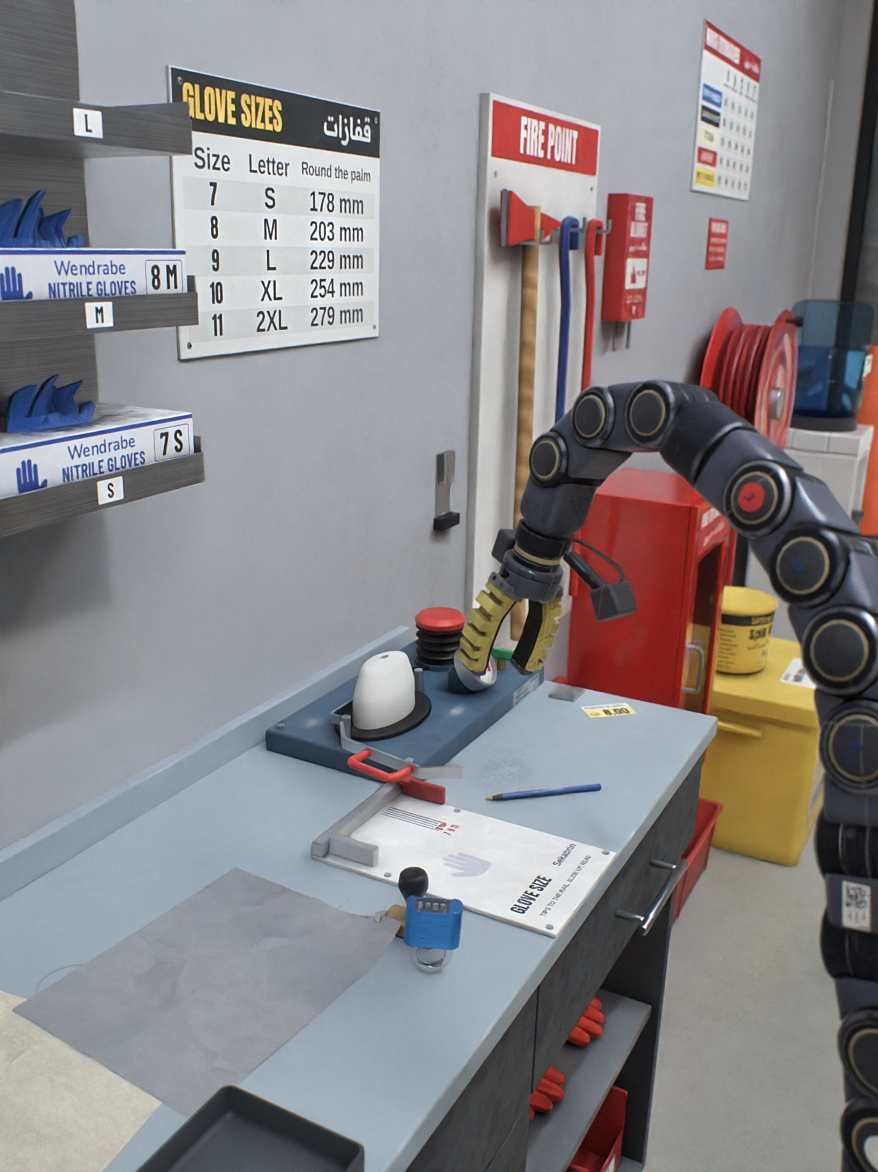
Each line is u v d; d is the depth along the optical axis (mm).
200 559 1290
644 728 1493
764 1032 2223
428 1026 911
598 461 812
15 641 1061
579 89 2044
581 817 1255
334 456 1509
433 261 1663
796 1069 2121
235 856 1159
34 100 814
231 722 1388
